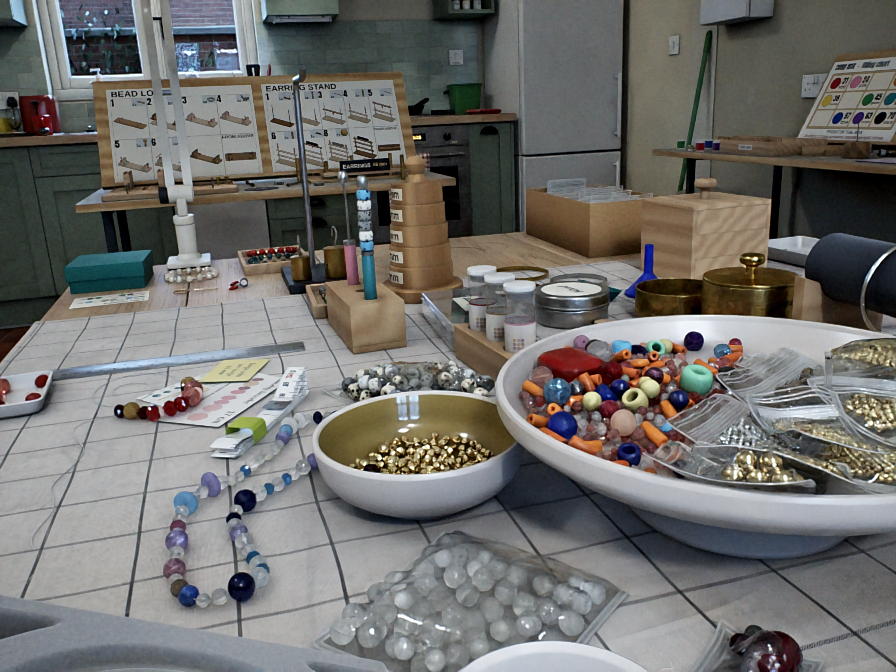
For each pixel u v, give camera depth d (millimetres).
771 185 3273
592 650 232
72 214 3726
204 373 628
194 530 388
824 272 553
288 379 556
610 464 291
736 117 3437
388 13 4442
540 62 4107
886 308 507
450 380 517
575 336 465
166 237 3867
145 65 4274
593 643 294
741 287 603
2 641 209
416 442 443
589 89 4224
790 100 3105
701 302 649
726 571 335
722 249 838
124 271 959
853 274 527
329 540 374
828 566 335
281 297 877
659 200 874
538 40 4073
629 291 809
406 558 356
